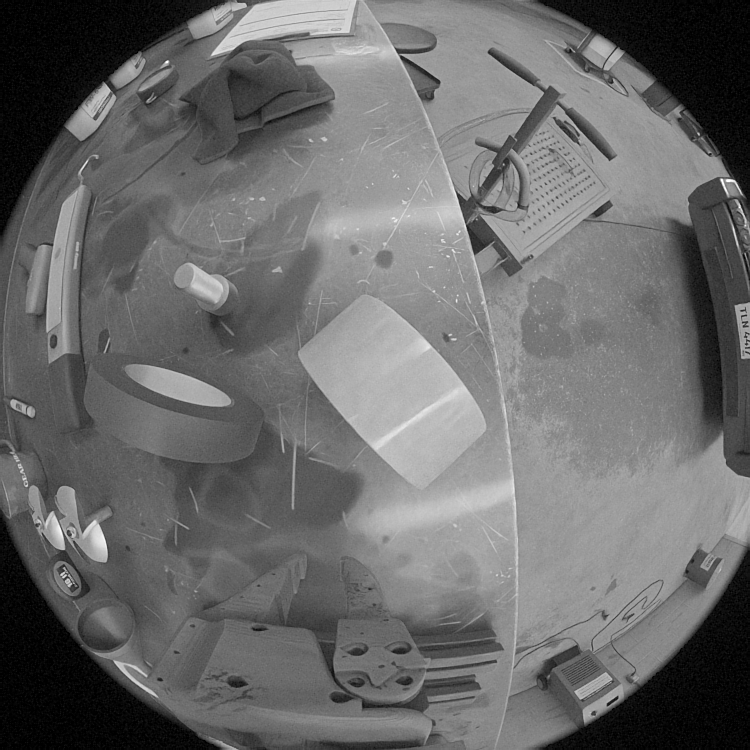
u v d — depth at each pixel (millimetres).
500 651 215
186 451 131
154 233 231
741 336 824
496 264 1038
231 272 237
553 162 1003
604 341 1202
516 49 1200
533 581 1181
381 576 247
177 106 228
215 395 211
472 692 213
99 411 112
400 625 63
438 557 251
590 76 1257
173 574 231
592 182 1018
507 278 1165
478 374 253
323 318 244
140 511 230
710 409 1293
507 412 1164
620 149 1242
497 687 259
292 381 242
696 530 1309
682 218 1286
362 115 245
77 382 206
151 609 227
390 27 711
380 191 247
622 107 1273
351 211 245
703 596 950
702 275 1294
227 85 167
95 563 221
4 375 204
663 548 1267
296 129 241
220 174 236
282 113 220
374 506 246
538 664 1201
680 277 1263
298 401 242
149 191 229
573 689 825
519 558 1173
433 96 1105
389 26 711
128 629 206
